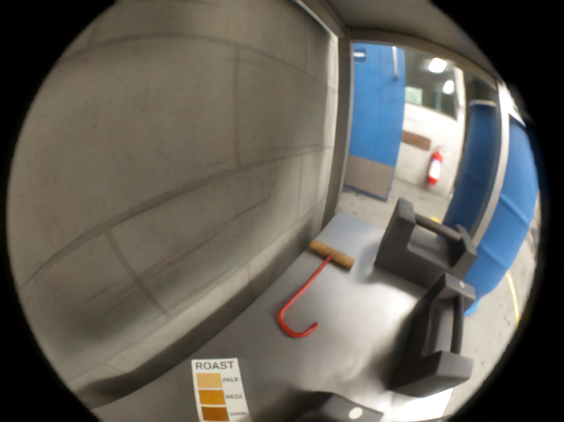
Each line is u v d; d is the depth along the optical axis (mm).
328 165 551
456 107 745
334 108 446
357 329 214
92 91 50
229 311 365
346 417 58
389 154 931
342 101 351
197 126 168
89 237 99
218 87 162
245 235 319
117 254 132
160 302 198
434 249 255
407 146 1457
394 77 627
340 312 247
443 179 1266
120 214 128
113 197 116
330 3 116
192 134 167
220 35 117
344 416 60
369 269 327
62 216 65
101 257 114
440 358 63
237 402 118
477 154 208
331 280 310
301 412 90
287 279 315
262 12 123
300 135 348
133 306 158
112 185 112
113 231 124
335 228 464
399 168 1645
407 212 273
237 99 193
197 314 275
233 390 134
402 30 112
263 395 132
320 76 322
